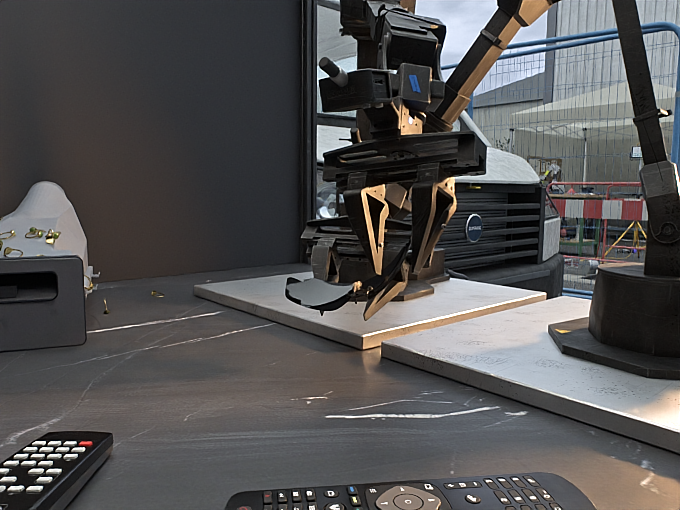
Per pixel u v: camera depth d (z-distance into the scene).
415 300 0.804
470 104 4.218
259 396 0.474
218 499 0.317
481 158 0.465
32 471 0.305
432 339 0.595
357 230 0.496
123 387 0.493
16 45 0.904
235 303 0.813
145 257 1.082
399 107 0.470
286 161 1.282
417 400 0.469
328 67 0.393
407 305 0.768
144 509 0.306
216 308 0.819
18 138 0.919
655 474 0.349
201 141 1.137
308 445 0.385
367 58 0.834
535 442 0.392
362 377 0.525
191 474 0.344
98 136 1.003
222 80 1.155
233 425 0.416
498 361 0.520
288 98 1.269
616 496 0.324
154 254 1.094
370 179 0.506
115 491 0.324
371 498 0.280
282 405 0.455
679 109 3.444
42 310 0.602
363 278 0.827
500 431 0.410
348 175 0.515
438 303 0.784
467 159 0.450
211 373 0.532
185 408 0.447
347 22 0.806
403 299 0.795
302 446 0.383
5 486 0.290
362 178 0.500
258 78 1.211
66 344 0.615
